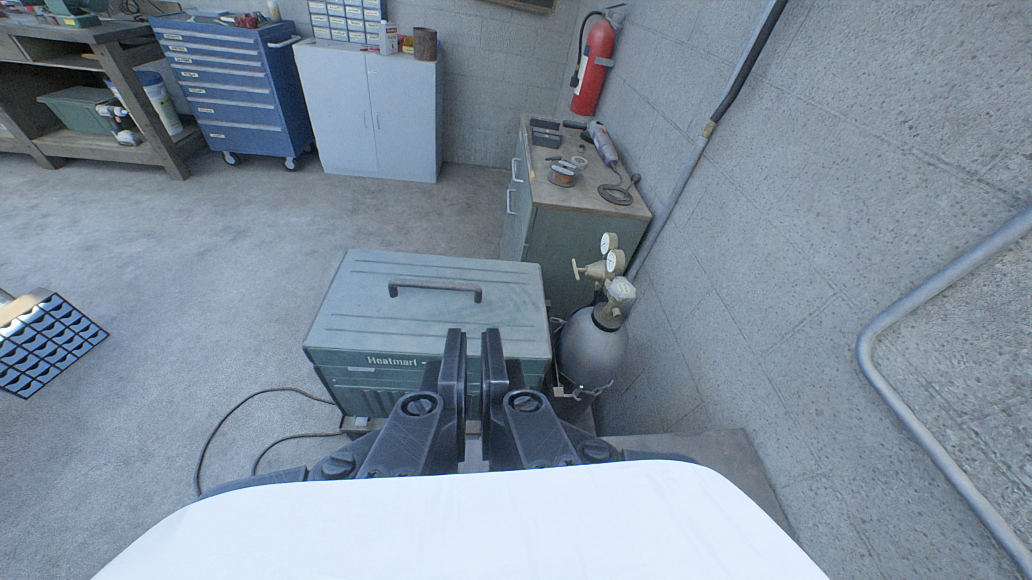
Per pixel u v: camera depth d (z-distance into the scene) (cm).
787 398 54.2
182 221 180.9
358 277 68.3
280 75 195.0
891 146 41.2
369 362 60.0
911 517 35.8
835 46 49.1
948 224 35.1
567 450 6.7
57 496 88.0
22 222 156.9
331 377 63.6
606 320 76.0
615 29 146.4
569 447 6.8
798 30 55.8
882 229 42.0
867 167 44.2
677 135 94.0
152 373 119.6
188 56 171.1
